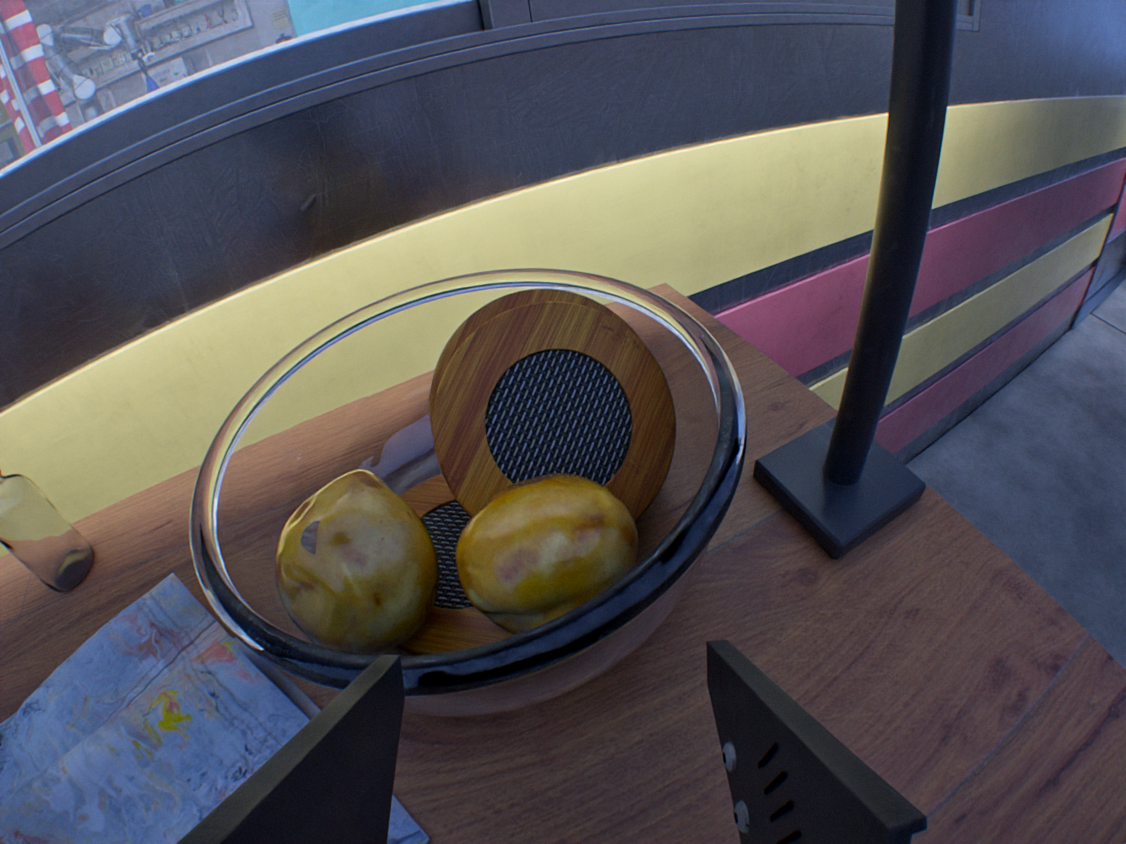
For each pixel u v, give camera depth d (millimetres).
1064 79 721
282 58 323
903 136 135
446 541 233
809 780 57
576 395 223
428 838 151
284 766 57
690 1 403
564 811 158
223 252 351
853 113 546
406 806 162
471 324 223
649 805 156
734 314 629
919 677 171
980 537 209
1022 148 752
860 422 206
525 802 161
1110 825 107
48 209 267
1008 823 122
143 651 200
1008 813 124
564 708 187
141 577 249
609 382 228
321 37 328
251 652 191
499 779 168
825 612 199
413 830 153
